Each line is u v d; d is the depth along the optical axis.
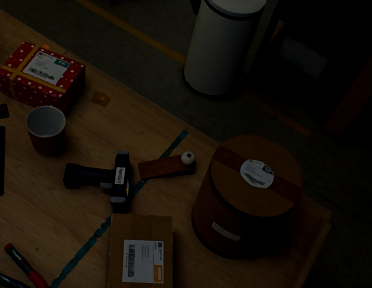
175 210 1.318
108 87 1.516
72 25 2.849
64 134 1.390
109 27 2.895
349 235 2.385
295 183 1.142
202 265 1.244
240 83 2.732
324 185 2.528
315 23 2.459
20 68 1.380
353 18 2.538
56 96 1.350
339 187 2.538
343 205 2.479
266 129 2.670
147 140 1.430
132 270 1.111
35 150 1.343
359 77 2.384
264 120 2.703
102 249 1.220
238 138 1.187
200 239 1.274
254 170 1.142
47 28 2.800
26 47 1.429
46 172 1.312
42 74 1.383
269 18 3.208
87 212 1.269
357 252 2.340
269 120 2.710
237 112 2.701
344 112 2.572
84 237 1.229
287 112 2.768
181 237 1.277
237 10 2.254
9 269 1.152
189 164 1.356
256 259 1.280
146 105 1.503
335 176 2.573
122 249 1.135
